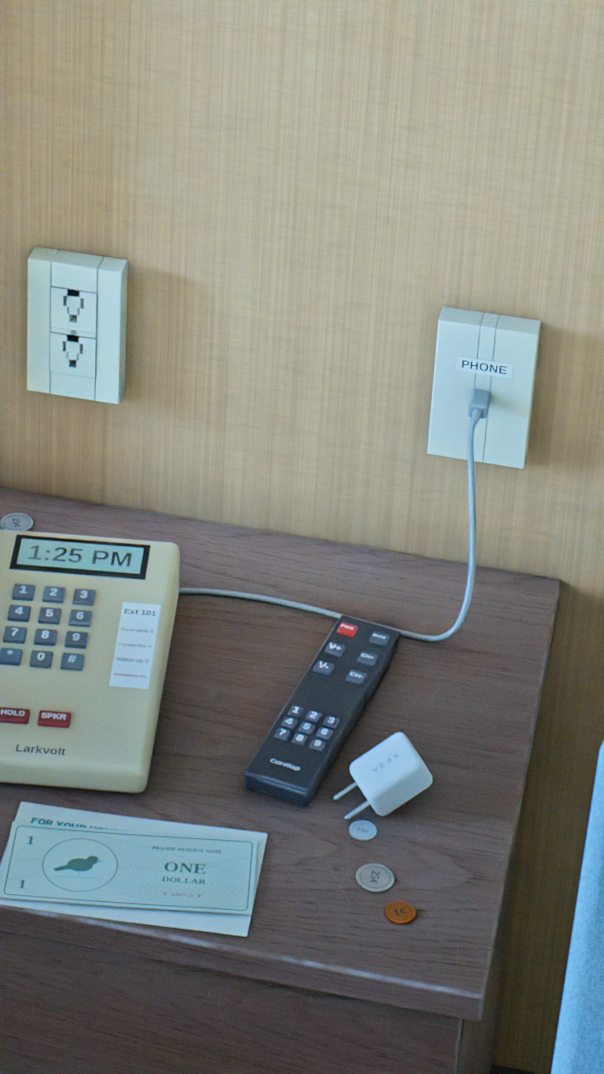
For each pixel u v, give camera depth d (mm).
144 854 1651
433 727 1776
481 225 1826
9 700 1733
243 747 1749
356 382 1901
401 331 1875
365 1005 1598
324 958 1582
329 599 1897
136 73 1832
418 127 1804
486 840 1680
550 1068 2139
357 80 1799
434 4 1763
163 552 1848
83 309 1900
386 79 1794
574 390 1866
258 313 1894
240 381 1922
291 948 1588
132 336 1925
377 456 1924
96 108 1851
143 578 1826
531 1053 2137
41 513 1975
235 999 1618
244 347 1909
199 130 1841
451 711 1792
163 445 1960
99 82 1841
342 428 1921
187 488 1972
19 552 1841
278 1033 1623
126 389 1946
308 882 1639
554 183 1801
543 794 2023
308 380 1909
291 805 1701
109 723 1720
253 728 1767
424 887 1640
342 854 1663
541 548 1928
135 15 1813
